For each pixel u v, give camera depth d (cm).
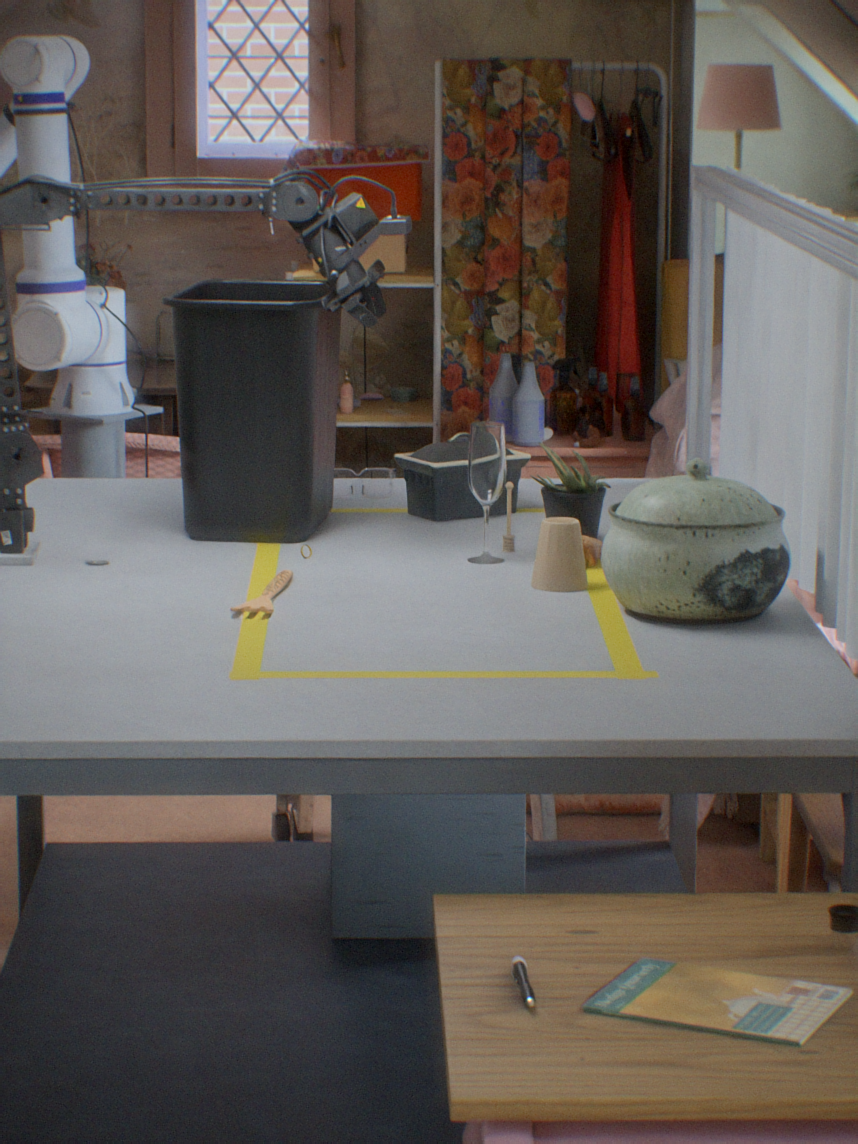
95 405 681.5
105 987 462.1
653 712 358.4
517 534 476.2
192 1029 443.6
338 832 482.8
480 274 812.1
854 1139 281.2
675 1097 275.1
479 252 810.8
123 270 838.2
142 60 826.7
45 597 424.7
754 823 635.4
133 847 537.9
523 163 803.8
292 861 529.8
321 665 382.6
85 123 830.2
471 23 824.5
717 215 801.3
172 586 433.1
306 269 814.7
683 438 727.0
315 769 345.9
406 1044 437.7
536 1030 292.6
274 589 425.7
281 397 460.9
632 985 304.5
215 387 461.8
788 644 396.4
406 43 825.7
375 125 830.1
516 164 803.1
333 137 826.3
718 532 402.8
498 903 333.5
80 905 503.6
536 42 825.5
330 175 794.9
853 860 350.0
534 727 350.8
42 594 426.9
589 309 840.2
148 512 494.7
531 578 440.4
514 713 357.5
